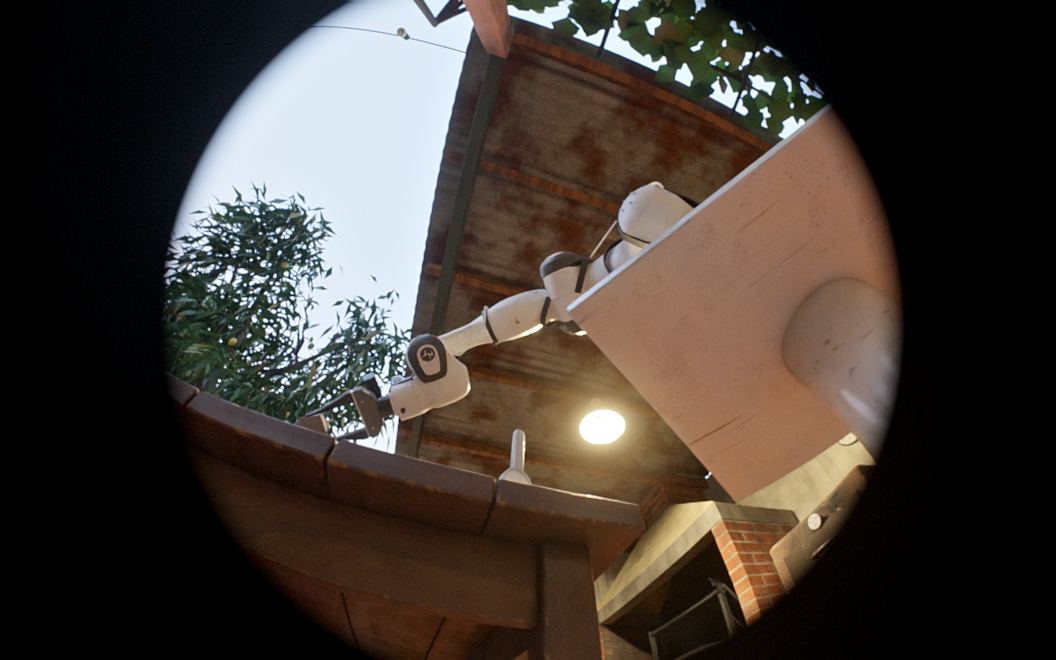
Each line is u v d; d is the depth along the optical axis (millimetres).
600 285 243
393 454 337
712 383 279
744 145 1728
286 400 3487
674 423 300
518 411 2583
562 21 1399
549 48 1421
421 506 331
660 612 2922
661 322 252
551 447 2807
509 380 2319
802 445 319
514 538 356
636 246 546
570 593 307
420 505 330
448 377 748
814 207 209
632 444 2829
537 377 2448
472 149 1520
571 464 2817
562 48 1495
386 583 280
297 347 3195
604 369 2436
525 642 346
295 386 2930
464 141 1687
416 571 299
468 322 2199
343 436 697
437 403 740
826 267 229
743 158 1761
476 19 960
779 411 295
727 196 209
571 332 818
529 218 1895
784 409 294
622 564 3468
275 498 308
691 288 239
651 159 1763
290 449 300
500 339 838
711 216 215
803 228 216
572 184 1828
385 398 717
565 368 2419
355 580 272
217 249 2934
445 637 541
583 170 1789
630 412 2635
